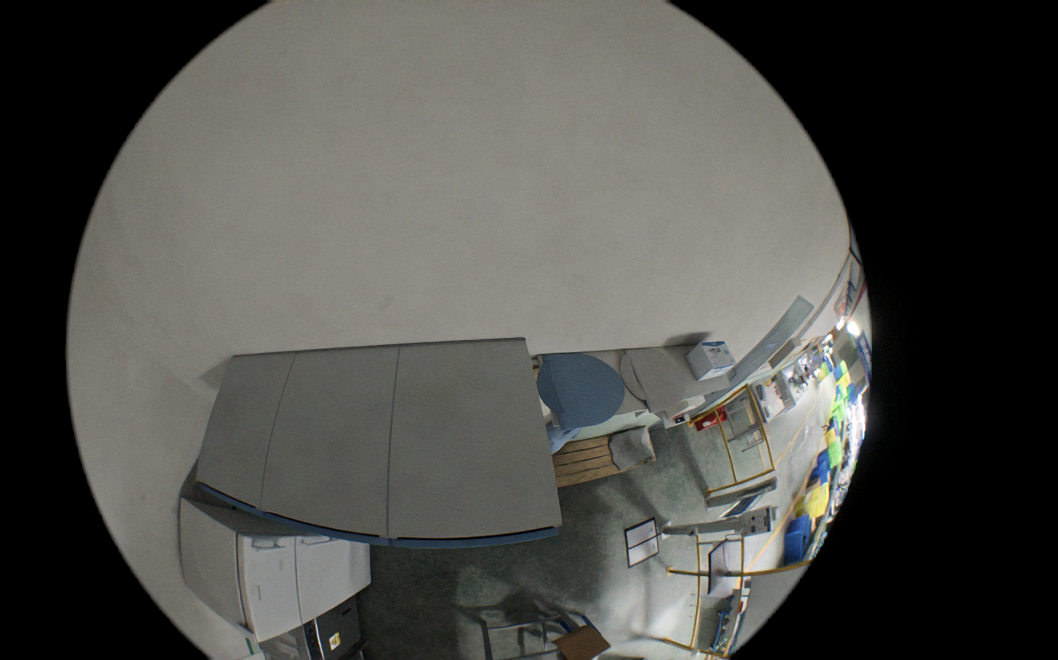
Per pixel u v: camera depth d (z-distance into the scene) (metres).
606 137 0.204
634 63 0.094
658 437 2.030
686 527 1.151
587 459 1.691
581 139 0.213
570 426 0.502
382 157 0.230
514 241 0.353
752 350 0.793
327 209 0.275
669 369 0.584
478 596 1.278
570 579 1.312
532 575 1.377
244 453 0.364
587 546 1.484
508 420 0.440
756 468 1.459
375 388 0.479
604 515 1.638
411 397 0.468
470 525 0.328
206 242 0.241
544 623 0.980
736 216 0.241
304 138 0.180
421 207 0.297
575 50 0.104
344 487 0.355
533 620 1.095
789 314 0.504
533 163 0.249
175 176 0.107
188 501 0.436
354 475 0.370
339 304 0.431
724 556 0.578
